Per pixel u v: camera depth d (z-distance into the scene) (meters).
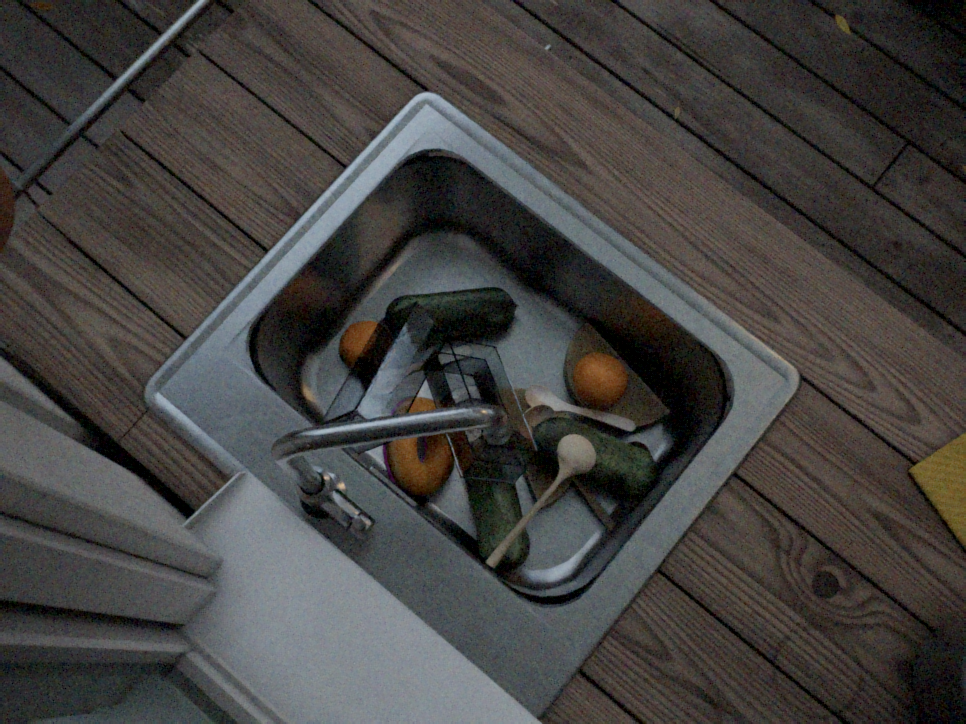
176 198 1.209
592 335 1.313
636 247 1.195
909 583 1.115
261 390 1.156
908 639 1.102
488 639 1.098
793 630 1.104
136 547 0.812
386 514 1.126
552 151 1.224
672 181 1.217
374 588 1.057
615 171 1.219
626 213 1.207
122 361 1.165
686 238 1.201
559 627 1.101
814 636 1.103
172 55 2.244
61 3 2.270
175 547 0.890
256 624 1.029
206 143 1.224
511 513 1.238
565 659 1.093
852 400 1.160
